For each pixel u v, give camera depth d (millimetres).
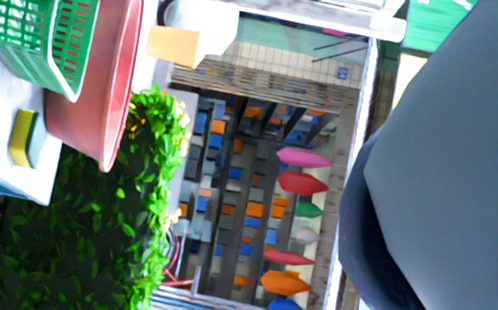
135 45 1860
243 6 2270
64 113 1582
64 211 2151
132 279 2162
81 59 1382
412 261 53
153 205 2176
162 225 2292
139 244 2158
